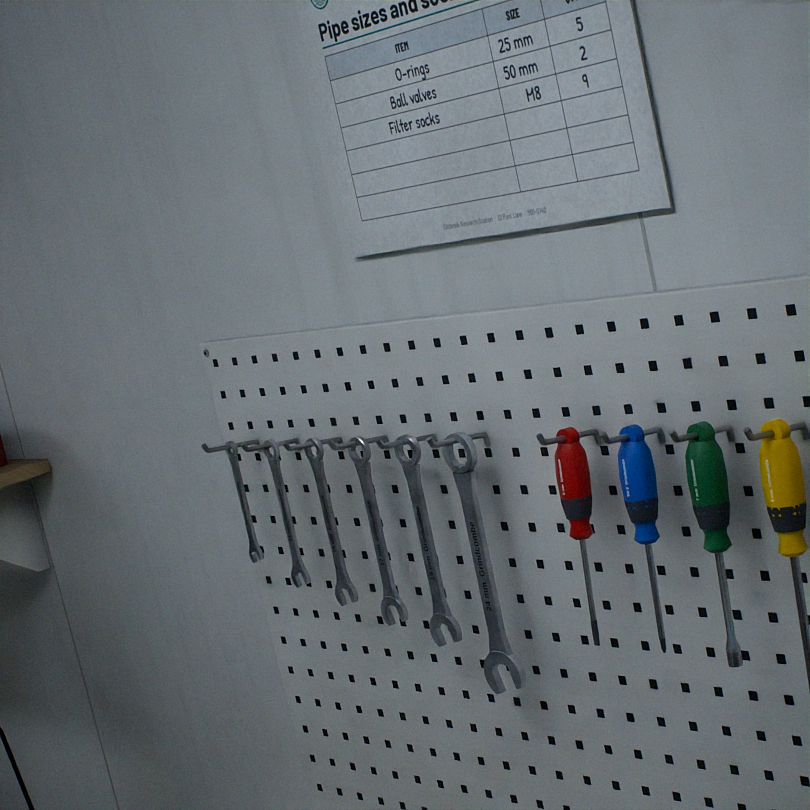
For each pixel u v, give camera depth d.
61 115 2.065
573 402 1.531
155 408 2.094
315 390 1.806
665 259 1.438
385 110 1.630
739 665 1.400
